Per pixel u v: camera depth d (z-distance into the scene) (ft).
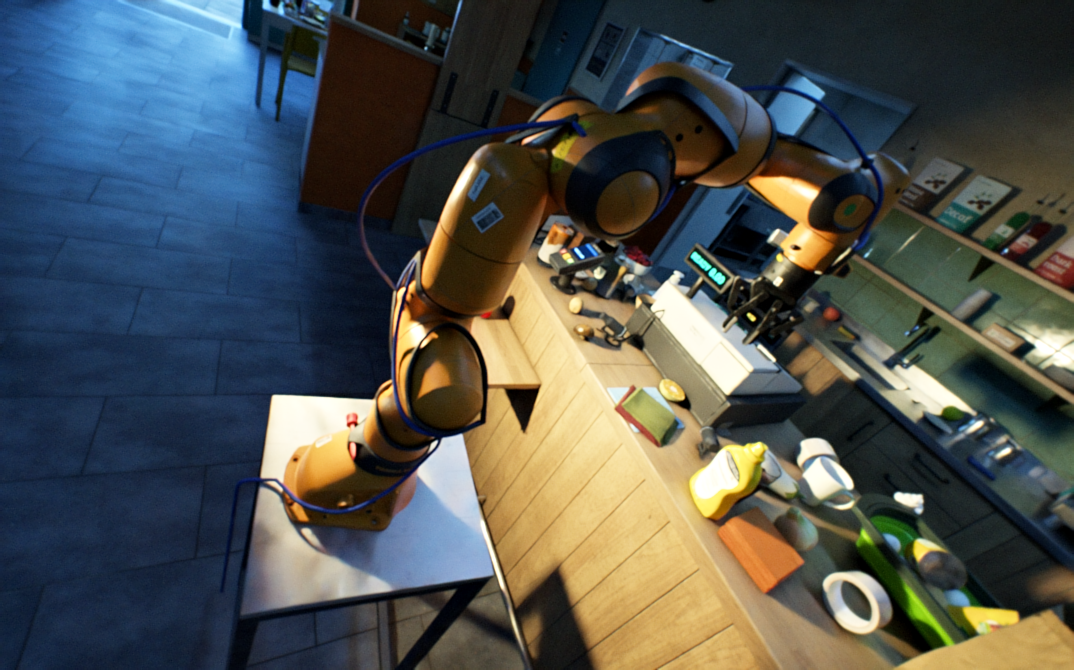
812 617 2.709
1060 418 6.585
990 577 5.736
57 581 3.609
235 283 6.956
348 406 2.946
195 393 5.313
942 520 6.158
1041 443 6.717
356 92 8.206
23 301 5.288
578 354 3.929
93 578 3.711
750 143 1.615
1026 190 7.090
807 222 2.100
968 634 2.810
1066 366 6.579
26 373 4.699
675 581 3.034
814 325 8.245
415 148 9.250
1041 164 6.980
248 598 1.955
